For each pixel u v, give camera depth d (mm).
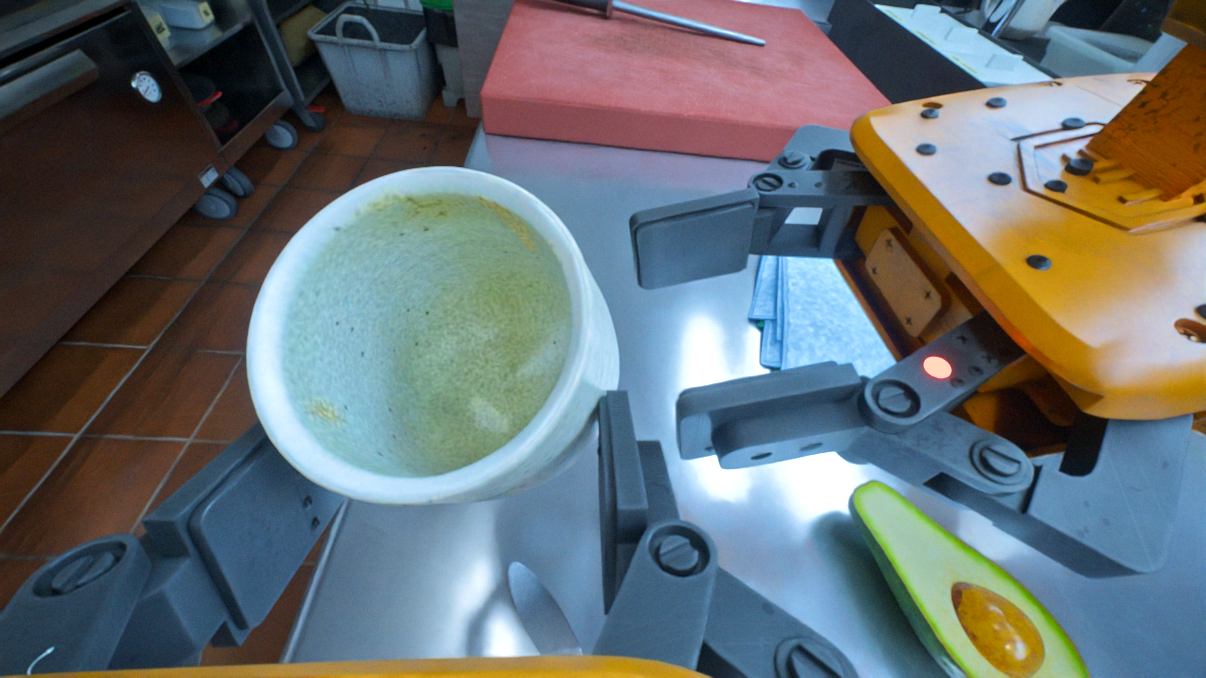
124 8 1083
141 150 1129
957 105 125
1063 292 86
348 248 102
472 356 159
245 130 1498
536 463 89
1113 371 78
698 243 141
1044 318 84
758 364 320
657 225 132
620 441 87
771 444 97
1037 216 97
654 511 81
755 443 97
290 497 92
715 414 97
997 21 682
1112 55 600
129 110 1092
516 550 225
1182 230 90
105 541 68
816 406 100
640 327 330
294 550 93
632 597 60
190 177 1278
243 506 80
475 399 155
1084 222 94
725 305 355
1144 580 252
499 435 150
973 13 1136
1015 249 93
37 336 947
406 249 118
